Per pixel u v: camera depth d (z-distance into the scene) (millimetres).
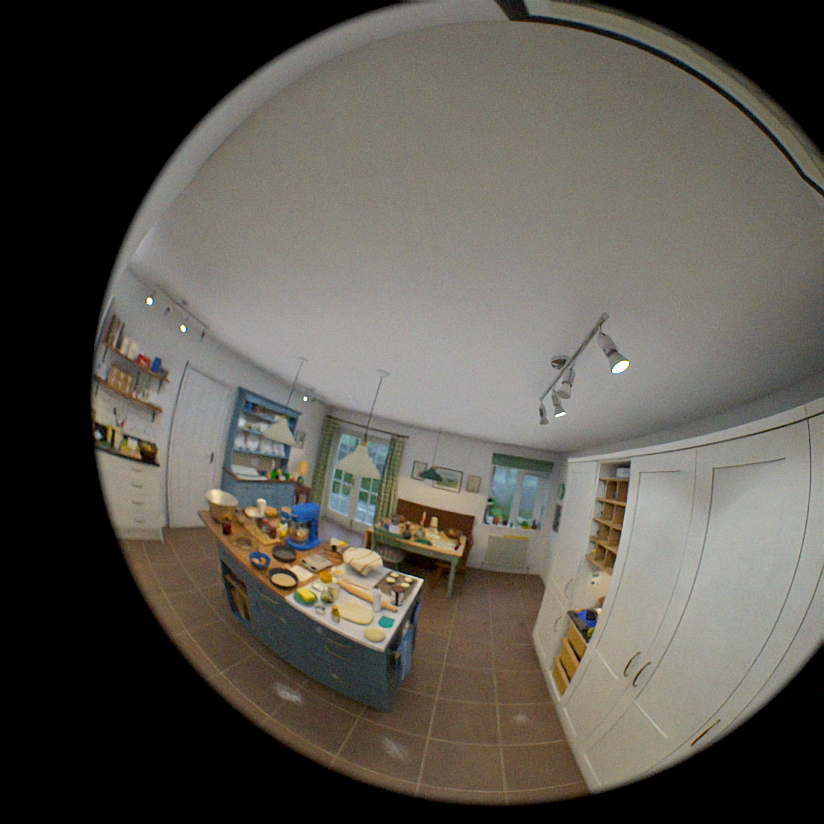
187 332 856
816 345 251
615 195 269
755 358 495
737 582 284
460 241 443
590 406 1364
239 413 1787
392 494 3736
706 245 276
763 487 340
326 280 583
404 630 912
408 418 3273
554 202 319
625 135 156
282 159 154
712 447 600
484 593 2649
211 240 245
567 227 366
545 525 3857
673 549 629
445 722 429
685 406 1056
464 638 1553
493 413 1974
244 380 1949
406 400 2112
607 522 1246
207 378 1272
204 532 892
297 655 428
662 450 886
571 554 1549
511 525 3839
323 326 897
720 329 468
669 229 288
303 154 169
